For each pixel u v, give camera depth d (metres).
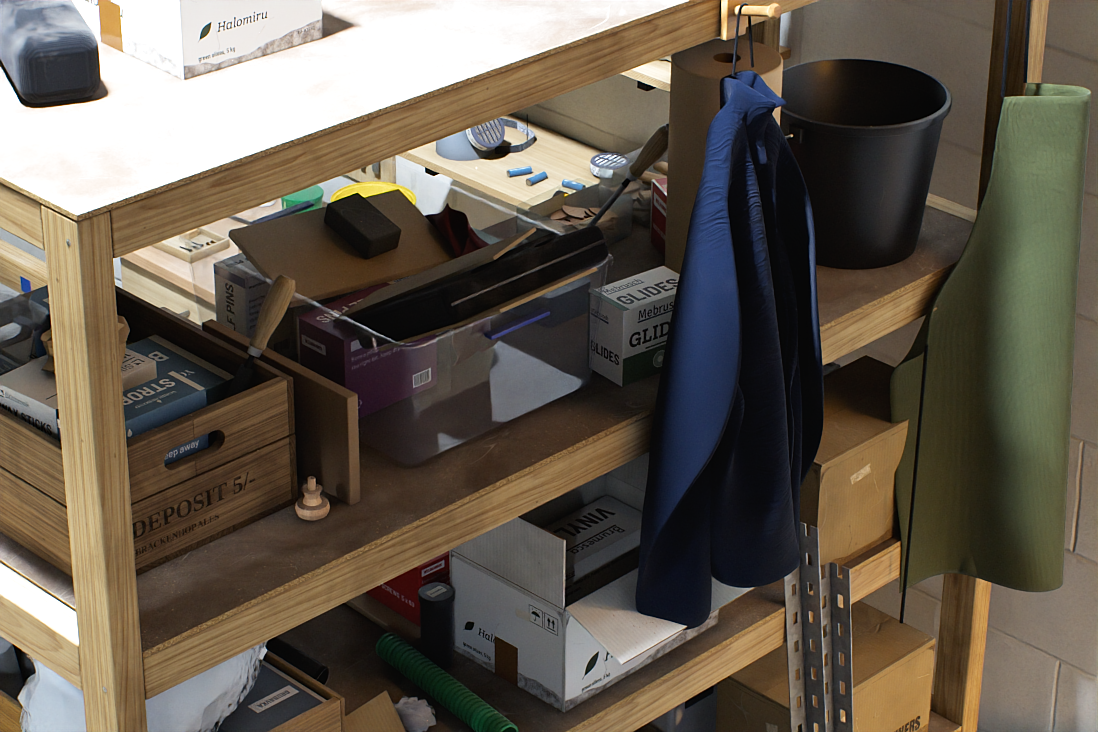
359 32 3.486
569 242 3.719
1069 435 4.371
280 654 4.104
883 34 4.753
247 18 3.370
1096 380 4.666
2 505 3.512
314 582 3.472
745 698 4.552
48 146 3.155
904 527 4.441
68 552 3.428
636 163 4.083
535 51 3.433
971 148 4.695
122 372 3.482
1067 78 4.500
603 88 5.307
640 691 4.069
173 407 3.418
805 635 4.315
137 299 3.722
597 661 4.028
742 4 3.643
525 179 5.239
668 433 3.808
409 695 4.049
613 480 4.284
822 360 4.109
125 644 3.269
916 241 4.304
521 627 4.016
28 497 3.456
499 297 3.627
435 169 5.308
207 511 3.499
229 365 3.605
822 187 4.184
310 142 3.204
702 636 4.195
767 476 3.879
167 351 3.642
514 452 3.736
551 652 3.985
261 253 3.861
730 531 3.906
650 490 3.856
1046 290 4.256
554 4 3.582
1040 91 4.193
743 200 3.729
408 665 4.061
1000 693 5.075
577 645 3.978
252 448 3.518
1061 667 4.943
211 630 3.368
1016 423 4.357
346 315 3.758
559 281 3.648
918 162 4.183
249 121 3.226
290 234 3.908
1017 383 4.329
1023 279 4.261
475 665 4.120
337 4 3.575
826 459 4.256
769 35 4.615
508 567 3.990
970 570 4.515
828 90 4.363
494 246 3.686
